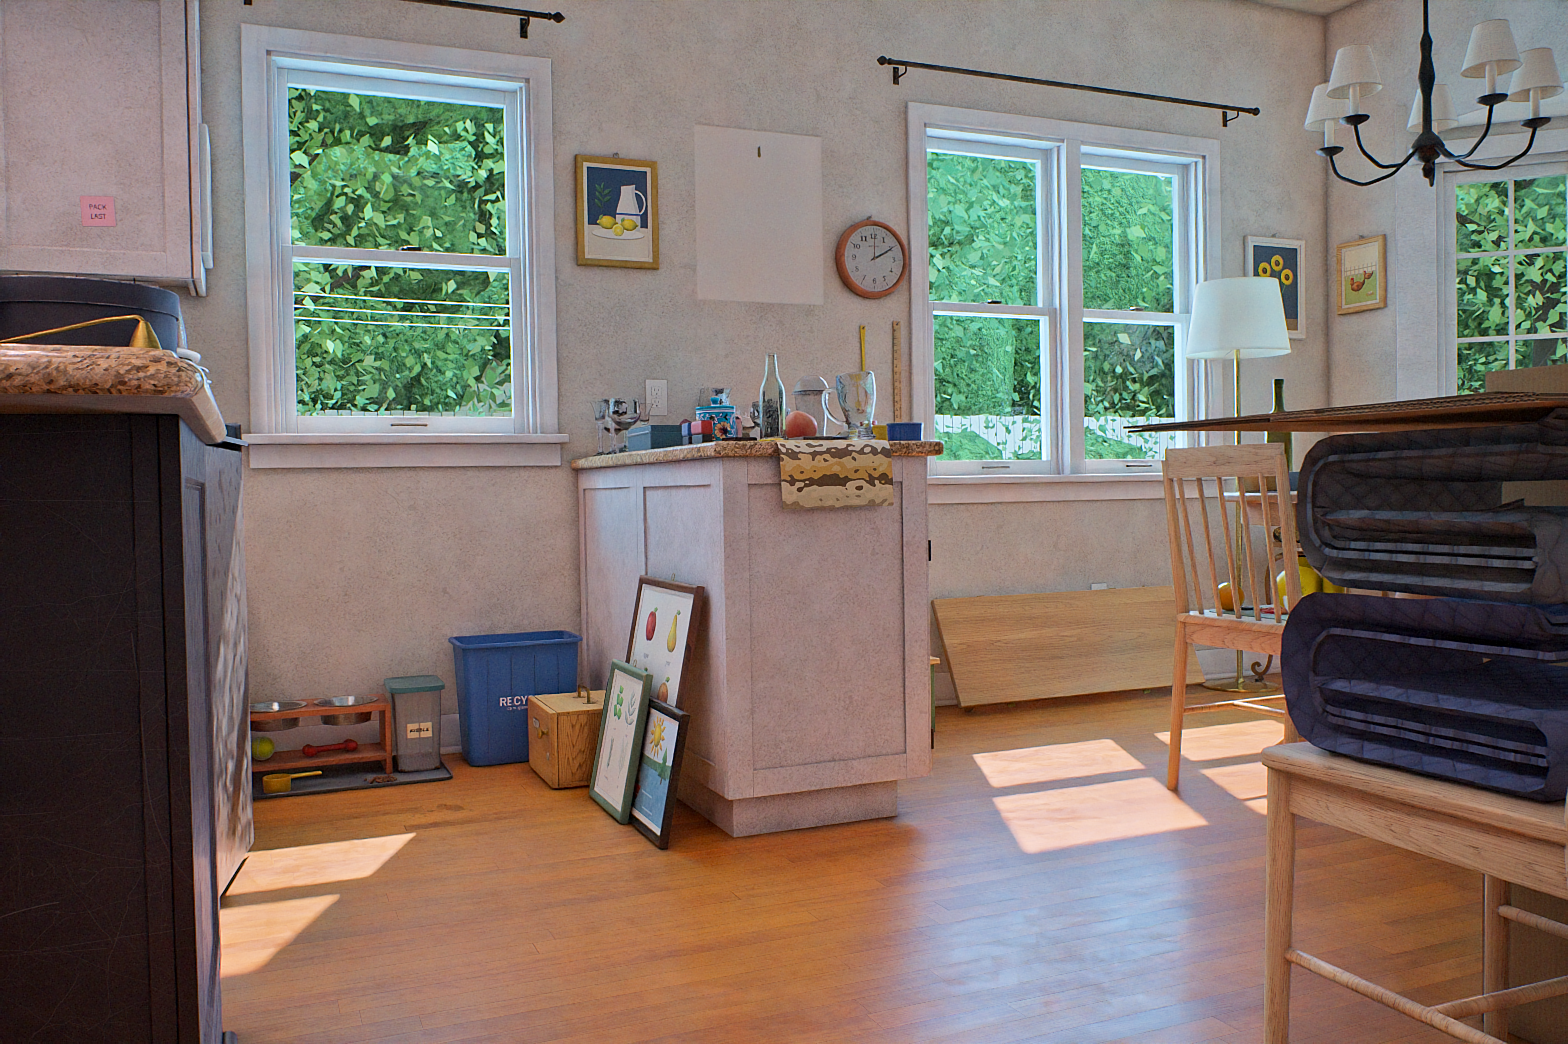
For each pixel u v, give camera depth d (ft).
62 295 3.775
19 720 3.814
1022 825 9.434
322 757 11.409
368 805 10.392
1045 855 8.656
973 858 8.619
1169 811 9.751
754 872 8.394
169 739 3.963
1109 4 15.551
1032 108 15.127
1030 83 15.110
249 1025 6.067
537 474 12.835
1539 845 3.974
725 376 13.626
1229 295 15.031
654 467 10.509
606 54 13.042
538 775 11.405
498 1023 6.054
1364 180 16.438
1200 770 11.121
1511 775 4.267
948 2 14.643
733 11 13.589
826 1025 5.970
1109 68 15.566
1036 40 15.134
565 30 12.868
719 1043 5.795
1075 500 15.469
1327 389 17.088
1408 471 4.703
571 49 12.896
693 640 9.369
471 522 12.580
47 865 3.850
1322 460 4.964
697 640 9.679
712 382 13.568
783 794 9.401
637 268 13.201
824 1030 5.915
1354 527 4.879
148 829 3.946
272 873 8.539
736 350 13.671
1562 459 4.128
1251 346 14.884
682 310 13.419
